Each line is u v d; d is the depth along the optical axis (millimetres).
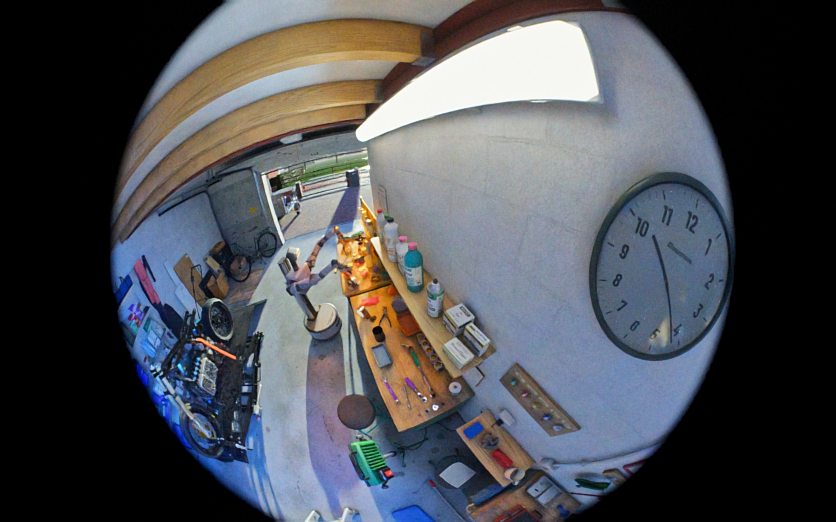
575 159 213
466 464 561
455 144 491
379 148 1209
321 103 706
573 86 103
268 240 3960
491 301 537
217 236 2838
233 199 2946
